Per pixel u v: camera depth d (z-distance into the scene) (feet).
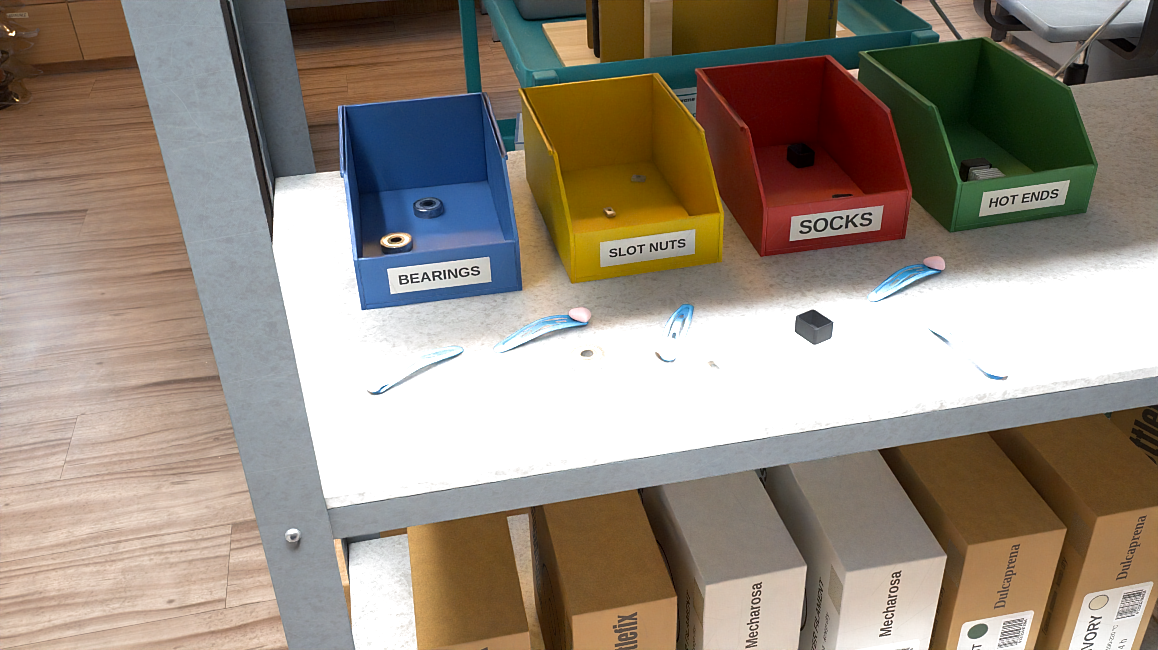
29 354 7.679
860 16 4.459
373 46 12.739
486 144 2.737
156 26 1.407
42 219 9.356
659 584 2.533
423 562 2.612
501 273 2.376
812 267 2.457
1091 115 3.093
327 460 1.953
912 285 2.382
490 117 2.584
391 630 3.328
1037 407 2.116
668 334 2.252
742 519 2.702
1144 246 2.490
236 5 2.631
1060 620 2.915
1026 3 8.648
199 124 1.484
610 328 2.276
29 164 10.277
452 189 2.801
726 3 3.966
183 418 7.027
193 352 7.642
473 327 2.294
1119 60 11.011
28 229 9.212
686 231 2.420
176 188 1.524
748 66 2.825
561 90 2.752
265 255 1.605
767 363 2.158
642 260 2.434
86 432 6.939
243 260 1.602
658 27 3.850
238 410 1.736
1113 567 2.808
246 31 2.709
